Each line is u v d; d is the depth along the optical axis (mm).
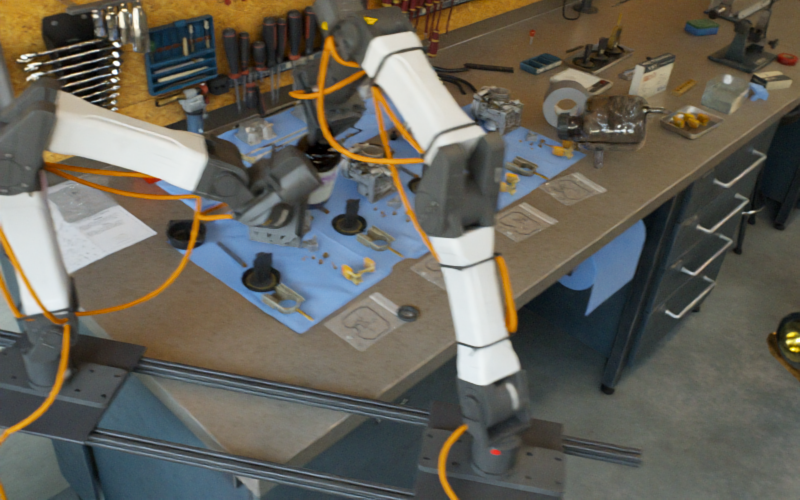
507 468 1043
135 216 1540
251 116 1914
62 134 901
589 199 1714
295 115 1926
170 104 1705
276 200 1040
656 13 2760
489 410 983
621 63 2362
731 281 3016
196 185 989
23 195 930
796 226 3372
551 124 1977
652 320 2346
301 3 1846
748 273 3067
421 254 1504
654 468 2255
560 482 1049
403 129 986
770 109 2166
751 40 2395
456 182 911
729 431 2391
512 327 1002
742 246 3218
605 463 2257
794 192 3231
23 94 925
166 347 1253
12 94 1408
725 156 1990
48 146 904
